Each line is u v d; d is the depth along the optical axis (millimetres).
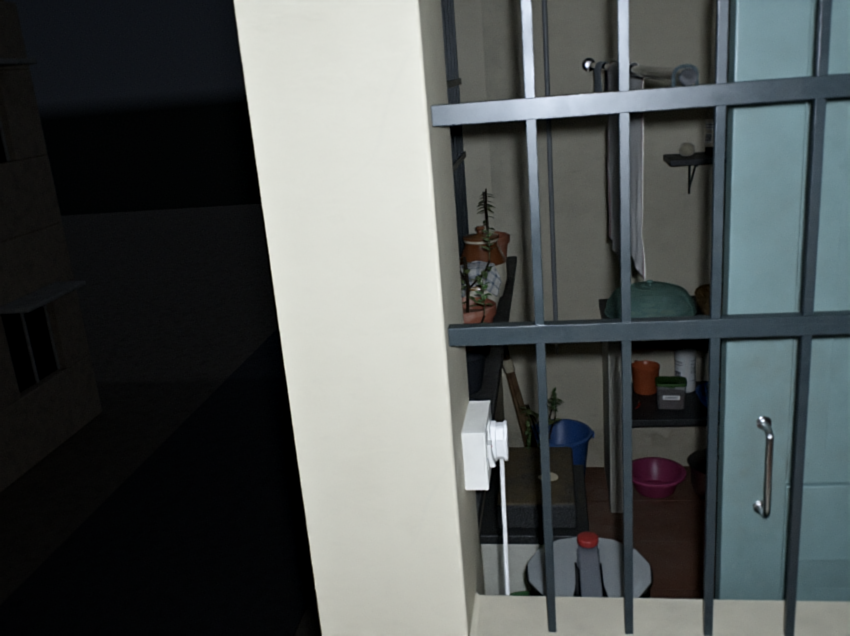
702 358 3462
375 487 1140
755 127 1175
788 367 1276
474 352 1974
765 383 1287
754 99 948
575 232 3375
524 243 3418
